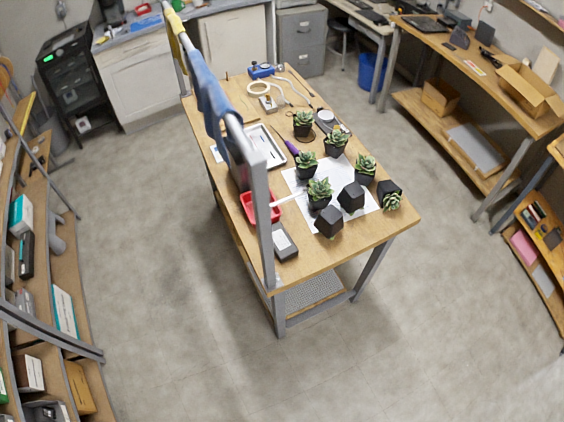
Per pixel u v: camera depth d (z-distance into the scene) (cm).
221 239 192.0
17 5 138.9
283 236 91.2
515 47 157.0
